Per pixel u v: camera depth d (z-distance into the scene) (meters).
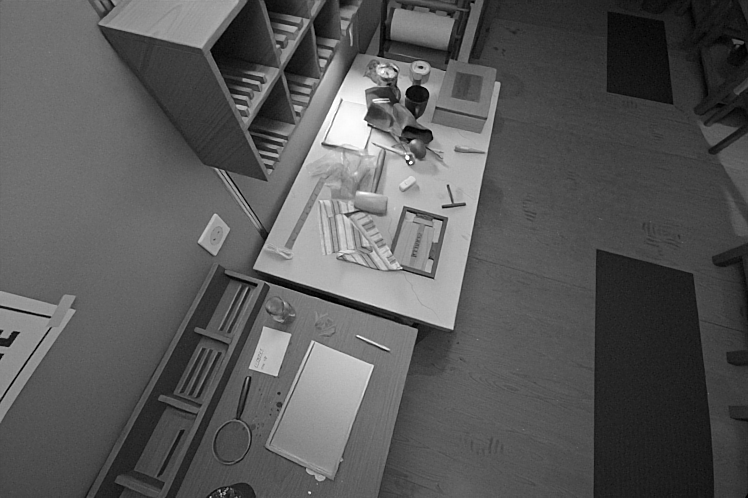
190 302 0.794
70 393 0.544
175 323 0.760
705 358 1.729
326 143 1.222
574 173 2.231
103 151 0.487
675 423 1.597
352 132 1.260
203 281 0.823
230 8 0.446
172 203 0.648
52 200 0.438
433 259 1.033
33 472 0.515
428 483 1.497
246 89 0.559
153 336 0.699
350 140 1.244
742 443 1.562
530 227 2.055
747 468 1.513
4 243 0.400
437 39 1.405
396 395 0.768
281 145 0.706
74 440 0.578
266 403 0.760
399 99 1.274
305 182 1.164
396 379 0.782
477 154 1.219
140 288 0.628
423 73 1.331
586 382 1.678
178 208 0.668
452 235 1.077
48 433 0.525
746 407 1.546
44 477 0.537
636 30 2.868
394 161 1.204
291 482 0.696
